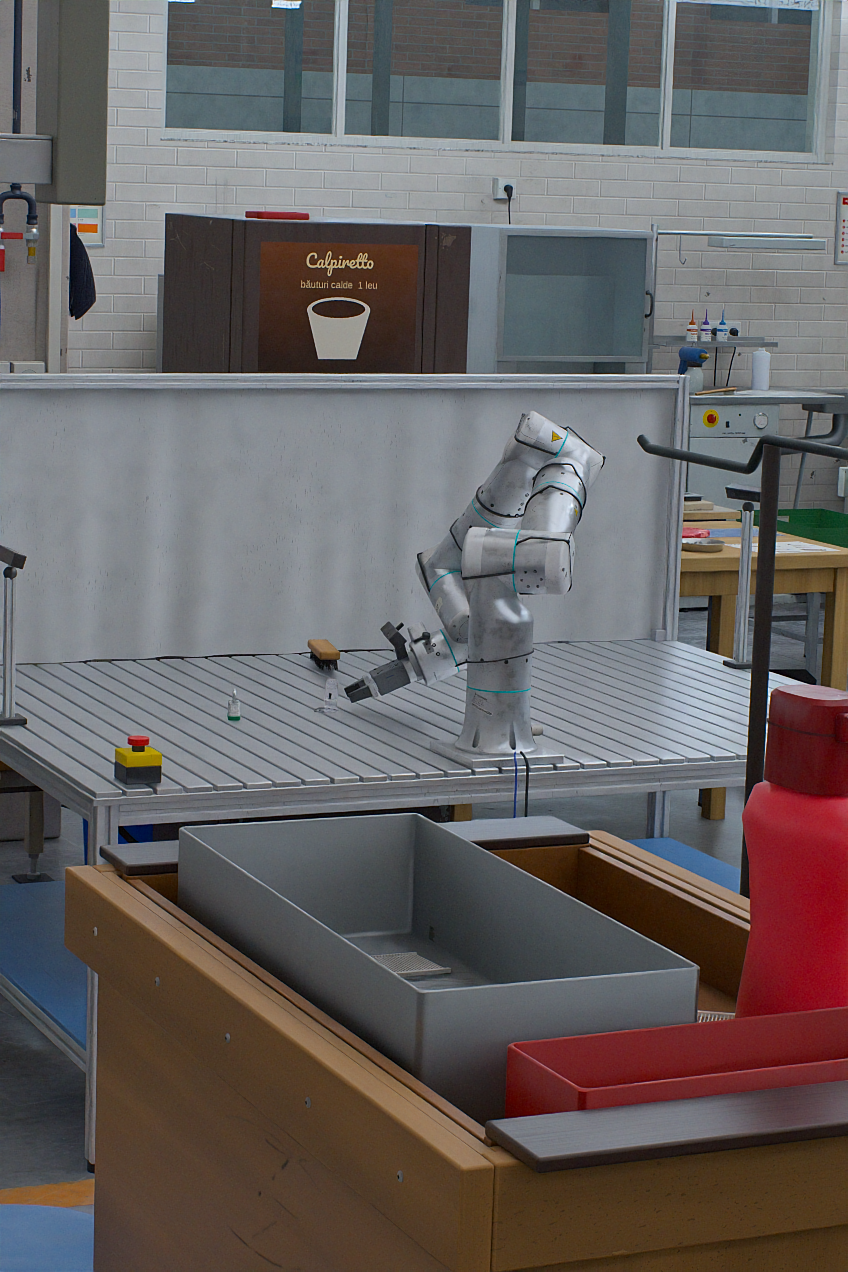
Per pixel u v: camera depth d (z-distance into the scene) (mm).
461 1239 1385
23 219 7657
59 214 7666
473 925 1886
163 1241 1834
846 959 1654
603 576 7084
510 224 12493
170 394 6568
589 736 5903
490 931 1862
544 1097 1488
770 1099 1471
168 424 6578
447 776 5516
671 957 1638
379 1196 1469
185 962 1723
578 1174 1405
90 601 6570
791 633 10906
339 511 6776
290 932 1718
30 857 7483
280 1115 1591
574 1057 1544
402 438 6808
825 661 7875
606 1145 1393
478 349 12044
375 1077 1513
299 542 6744
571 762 5638
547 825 2069
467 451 6881
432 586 6070
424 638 6080
